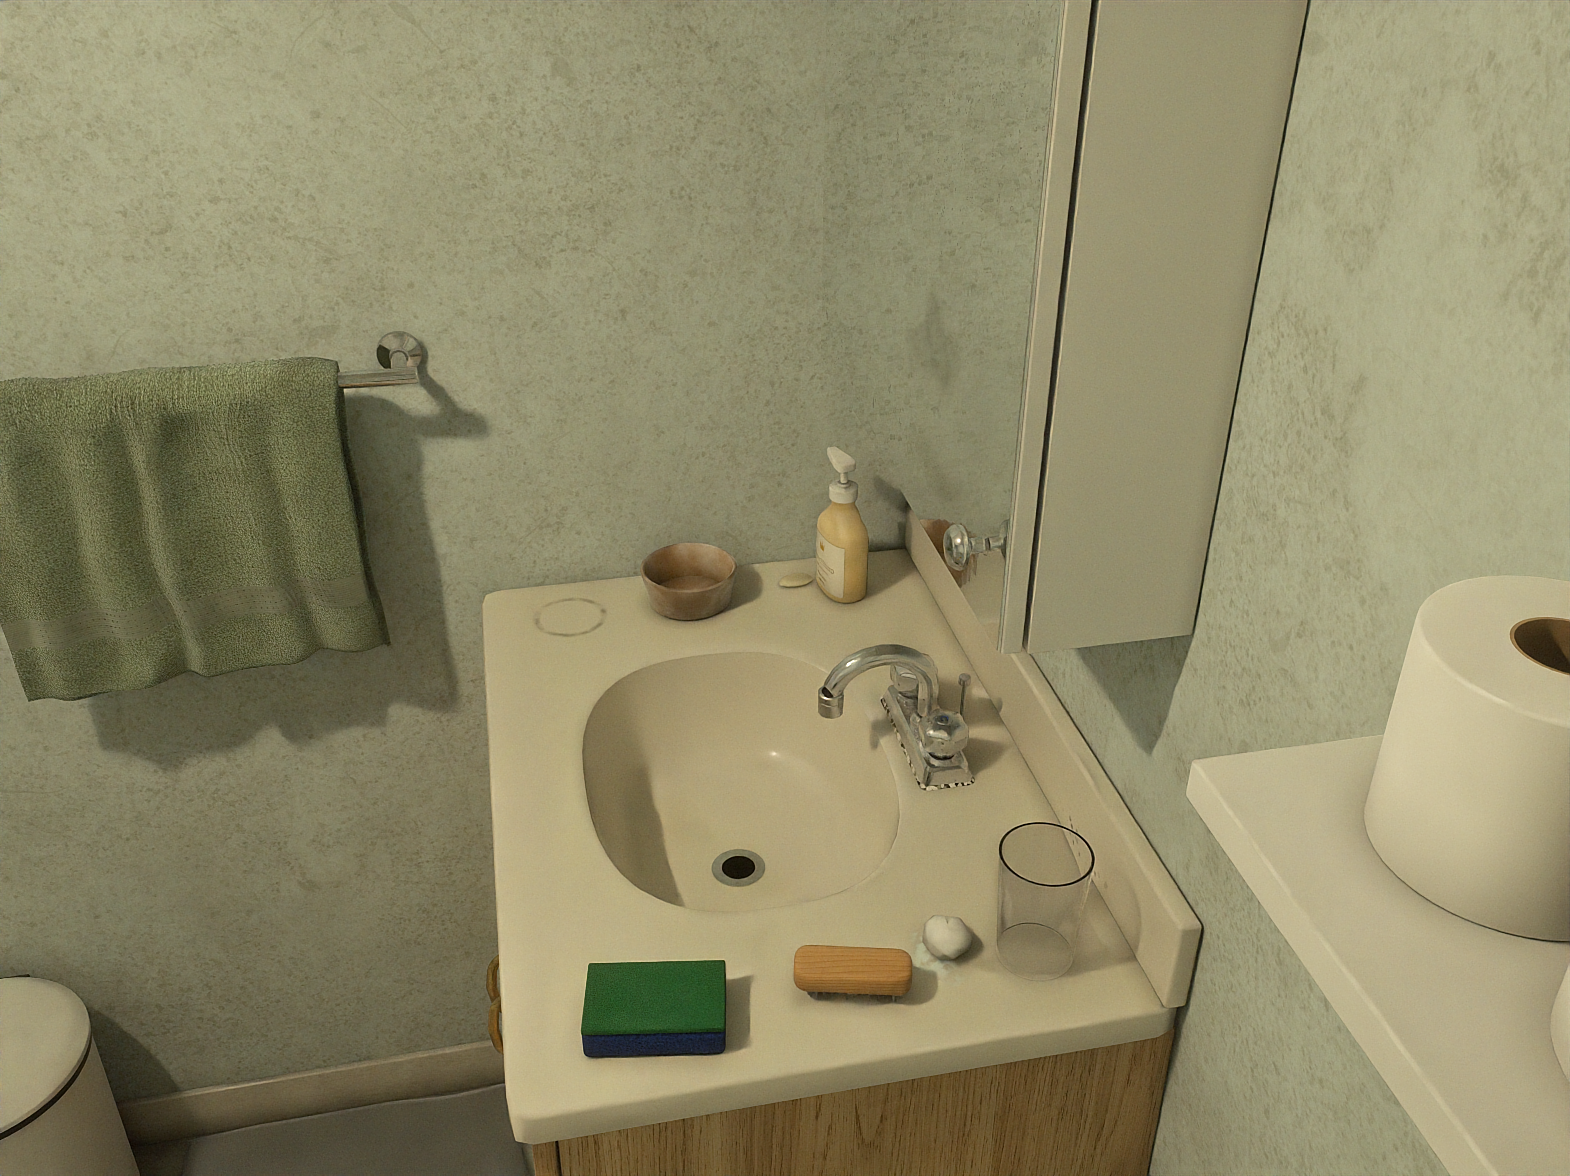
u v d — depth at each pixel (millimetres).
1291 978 996
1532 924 554
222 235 1445
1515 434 719
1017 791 1392
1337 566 886
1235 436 992
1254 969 1048
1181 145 882
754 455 1693
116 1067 1967
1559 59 667
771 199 1541
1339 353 860
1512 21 694
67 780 1725
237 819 1804
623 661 1579
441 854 1898
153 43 1347
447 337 1545
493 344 1559
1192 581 1057
